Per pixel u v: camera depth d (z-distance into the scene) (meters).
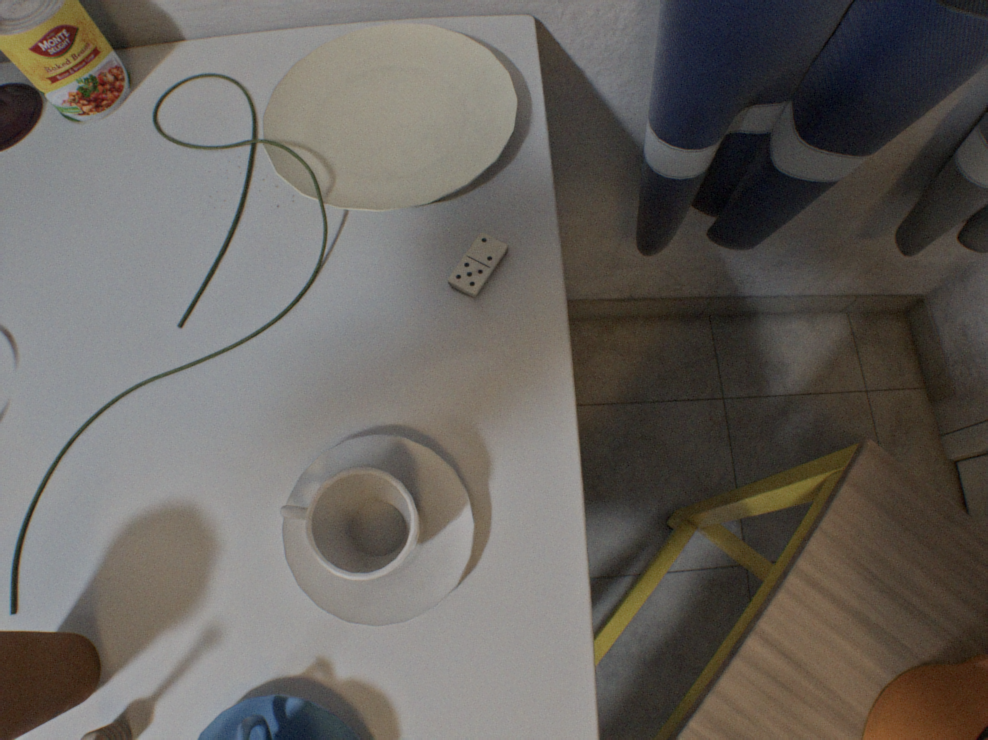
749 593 1.033
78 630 0.347
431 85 0.485
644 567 1.052
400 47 0.493
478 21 0.519
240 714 0.321
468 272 0.421
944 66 0.434
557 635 0.350
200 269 0.434
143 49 0.518
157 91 0.498
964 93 0.610
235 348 0.412
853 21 0.438
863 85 0.462
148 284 0.430
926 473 1.100
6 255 0.442
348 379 0.404
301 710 0.323
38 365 0.409
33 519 0.371
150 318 0.421
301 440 0.390
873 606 0.438
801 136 0.543
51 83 0.439
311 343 0.413
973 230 0.736
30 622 0.348
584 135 0.698
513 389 0.401
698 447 1.125
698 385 1.166
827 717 0.412
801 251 0.978
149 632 0.348
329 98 0.482
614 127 0.685
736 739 0.408
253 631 0.350
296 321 0.419
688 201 0.656
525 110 0.481
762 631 0.435
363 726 0.332
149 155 0.472
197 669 0.341
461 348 0.411
